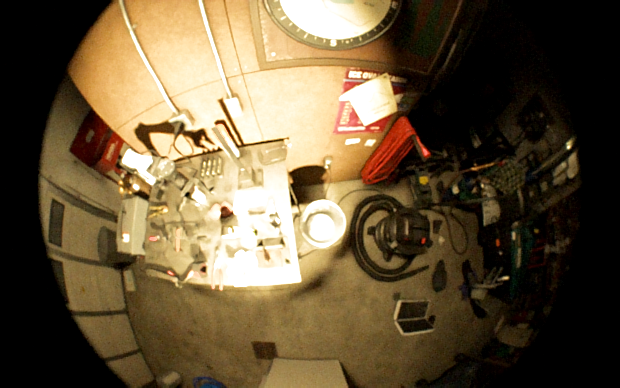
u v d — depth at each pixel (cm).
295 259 66.9
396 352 98.2
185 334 95.7
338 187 173.0
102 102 24.5
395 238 110.9
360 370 91.3
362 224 152.3
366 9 29.2
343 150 117.7
